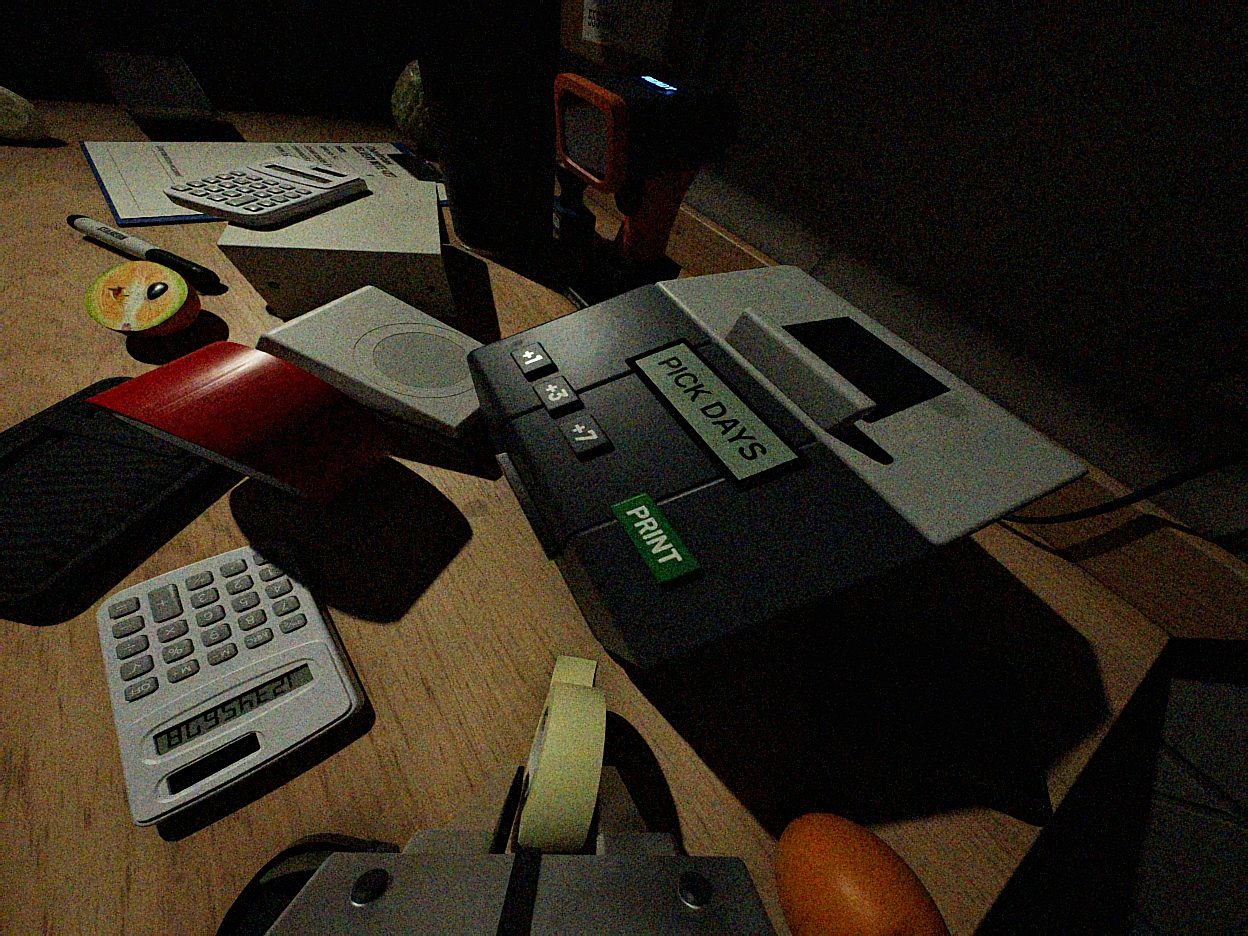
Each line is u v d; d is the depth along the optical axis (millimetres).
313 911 69
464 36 233
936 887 149
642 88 209
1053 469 124
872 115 251
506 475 168
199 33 1051
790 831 138
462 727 156
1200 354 192
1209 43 156
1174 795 293
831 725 169
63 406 200
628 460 129
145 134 419
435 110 279
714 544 112
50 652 150
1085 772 342
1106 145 186
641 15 330
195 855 125
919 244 262
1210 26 154
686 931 68
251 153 422
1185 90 164
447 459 231
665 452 128
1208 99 161
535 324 325
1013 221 222
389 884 75
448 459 231
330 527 196
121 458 184
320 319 204
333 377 203
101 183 344
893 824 159
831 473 116
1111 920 392
